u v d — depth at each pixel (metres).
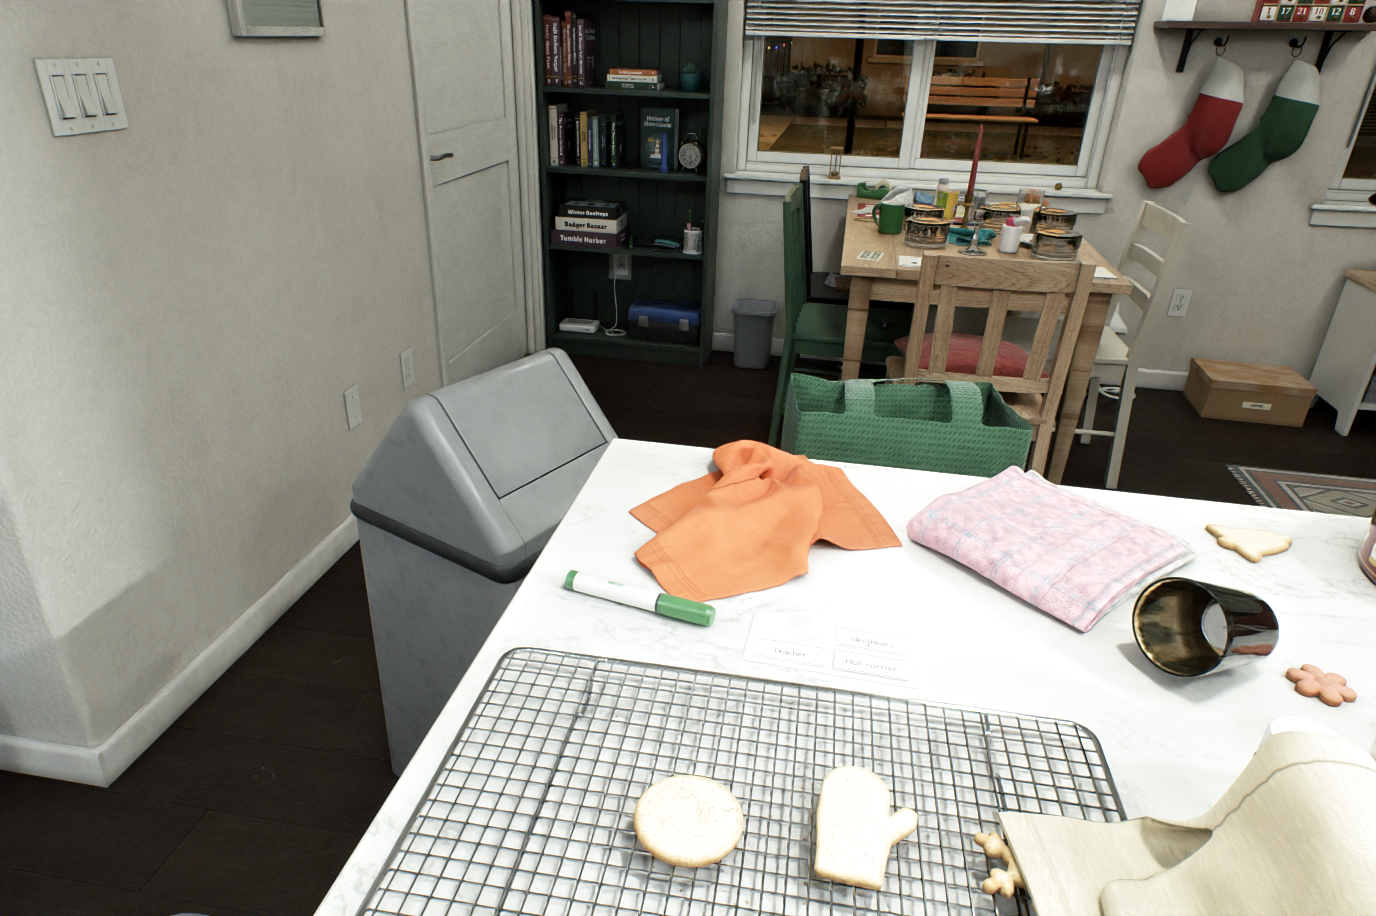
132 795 1.726
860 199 3.650
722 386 3.777
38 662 1.643
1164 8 3.326
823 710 0.655
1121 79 3.534
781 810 0.570
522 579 1.368
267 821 1.678
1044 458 2.410
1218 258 3.647
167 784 1.752
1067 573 0.781
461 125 3.154
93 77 1.547
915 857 0.541
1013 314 3.752
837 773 0.568
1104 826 0.538
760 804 0.574
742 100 3.818
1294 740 0.470
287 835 1.650
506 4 3.414
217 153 1.866
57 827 1.657
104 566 1.687
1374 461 3.278
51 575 1.574
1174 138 3.458
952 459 1.141
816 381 1.314
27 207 1.455
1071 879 0.496
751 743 0.623
